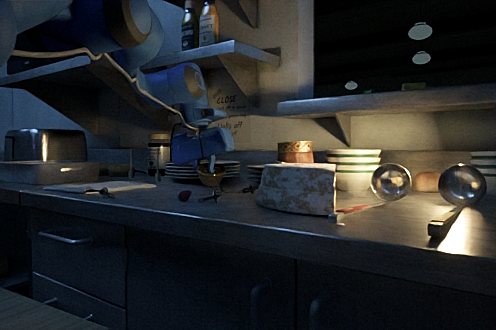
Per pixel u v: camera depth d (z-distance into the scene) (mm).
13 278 2146
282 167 653
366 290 460
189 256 640
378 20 5097
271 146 1344
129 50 757
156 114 1601
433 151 1008
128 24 573
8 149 1539
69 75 1614
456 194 705
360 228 504
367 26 5348
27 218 1053
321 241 472
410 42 6178
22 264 2405
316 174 604
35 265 976
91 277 821
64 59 1391
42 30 594
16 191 987
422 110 994
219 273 601
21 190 988
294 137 1287
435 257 395
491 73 7701
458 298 401
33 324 468
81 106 1915
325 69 8095
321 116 1172
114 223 733
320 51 6237
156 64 1299
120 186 994
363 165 893
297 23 1269
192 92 975
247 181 1212
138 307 726
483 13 4848
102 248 793
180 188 1012
